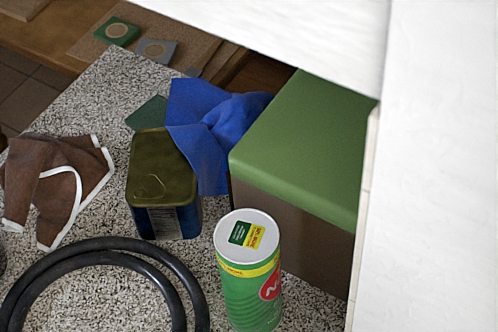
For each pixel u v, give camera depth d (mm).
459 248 454
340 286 874
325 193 770
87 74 1167
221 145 999
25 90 2428
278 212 828
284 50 433
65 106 1128
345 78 421
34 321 911
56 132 1097
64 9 1528
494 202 404
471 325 511
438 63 355
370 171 449
